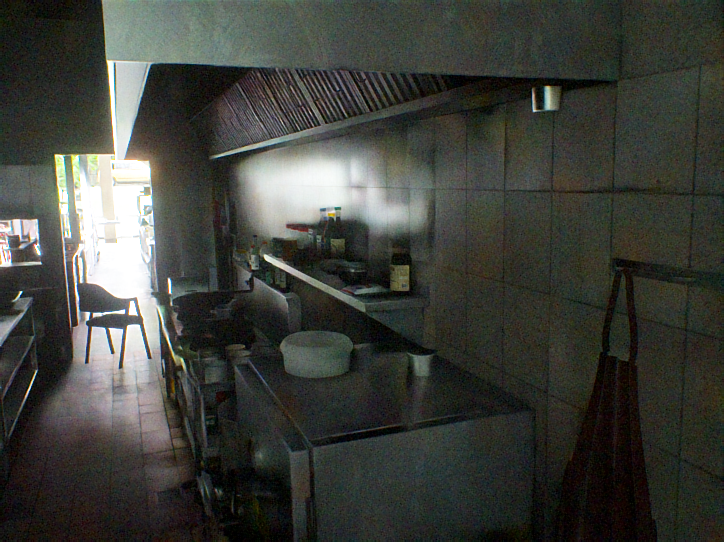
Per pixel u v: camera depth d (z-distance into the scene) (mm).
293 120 2995
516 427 1396
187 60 1005
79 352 6882
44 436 4621
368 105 2154
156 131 5677
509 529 1425
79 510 3567
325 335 1752
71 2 5647
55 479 3947
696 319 1169
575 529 1499
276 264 3285
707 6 1102
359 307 2156
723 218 1102
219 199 6624
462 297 1979
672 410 1237
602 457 1377
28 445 4467
